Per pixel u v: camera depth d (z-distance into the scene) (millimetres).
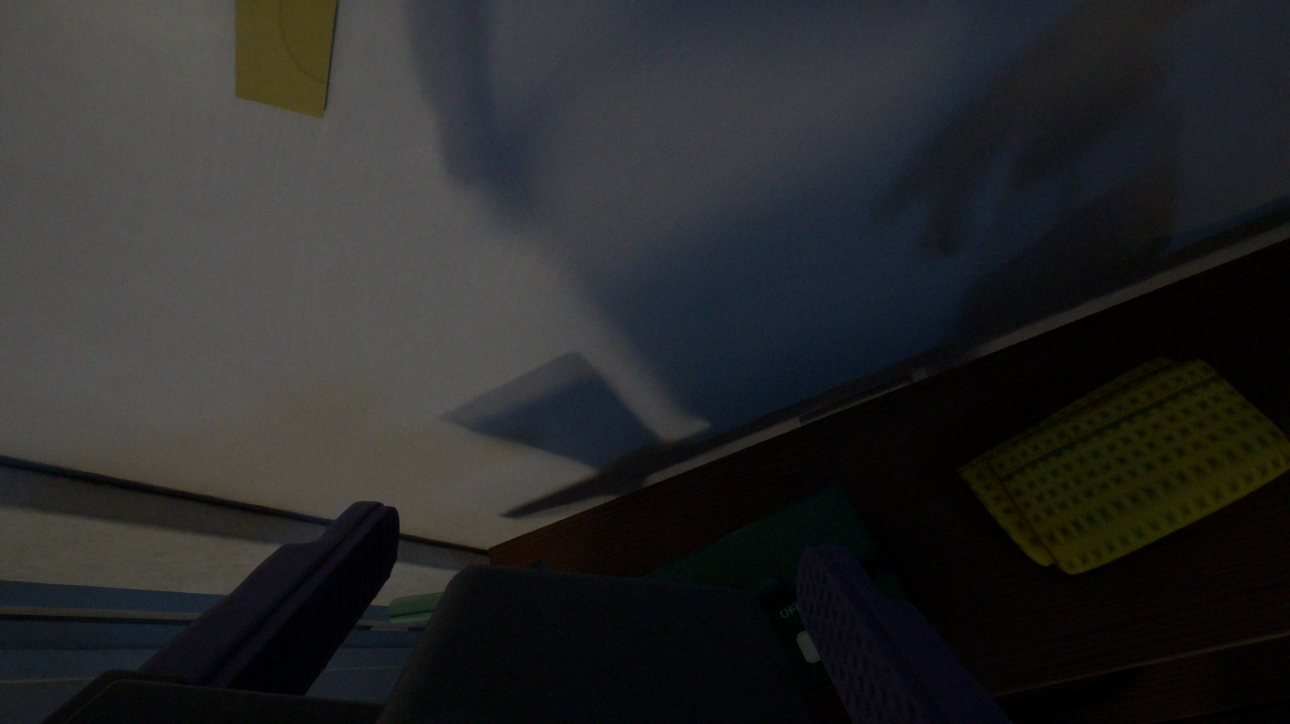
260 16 131
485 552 506
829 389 366
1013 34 177
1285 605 230
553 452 362
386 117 159
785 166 203
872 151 205
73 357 211
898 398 326
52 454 258
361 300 216
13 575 319
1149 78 202
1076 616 258
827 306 284
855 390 375
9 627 774
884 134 200
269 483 321
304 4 131
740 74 170
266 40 136
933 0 162
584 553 384
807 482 333
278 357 234
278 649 101
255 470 306
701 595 58
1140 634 247
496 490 394
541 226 203
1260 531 241
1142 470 247
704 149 190
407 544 433
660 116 176
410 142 167
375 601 510
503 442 337
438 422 303
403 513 396
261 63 139
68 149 149
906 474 311
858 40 168
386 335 236
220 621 100
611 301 247
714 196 208
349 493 352
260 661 95
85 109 142
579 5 145
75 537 296
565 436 346
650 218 211
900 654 109
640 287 243
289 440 288
